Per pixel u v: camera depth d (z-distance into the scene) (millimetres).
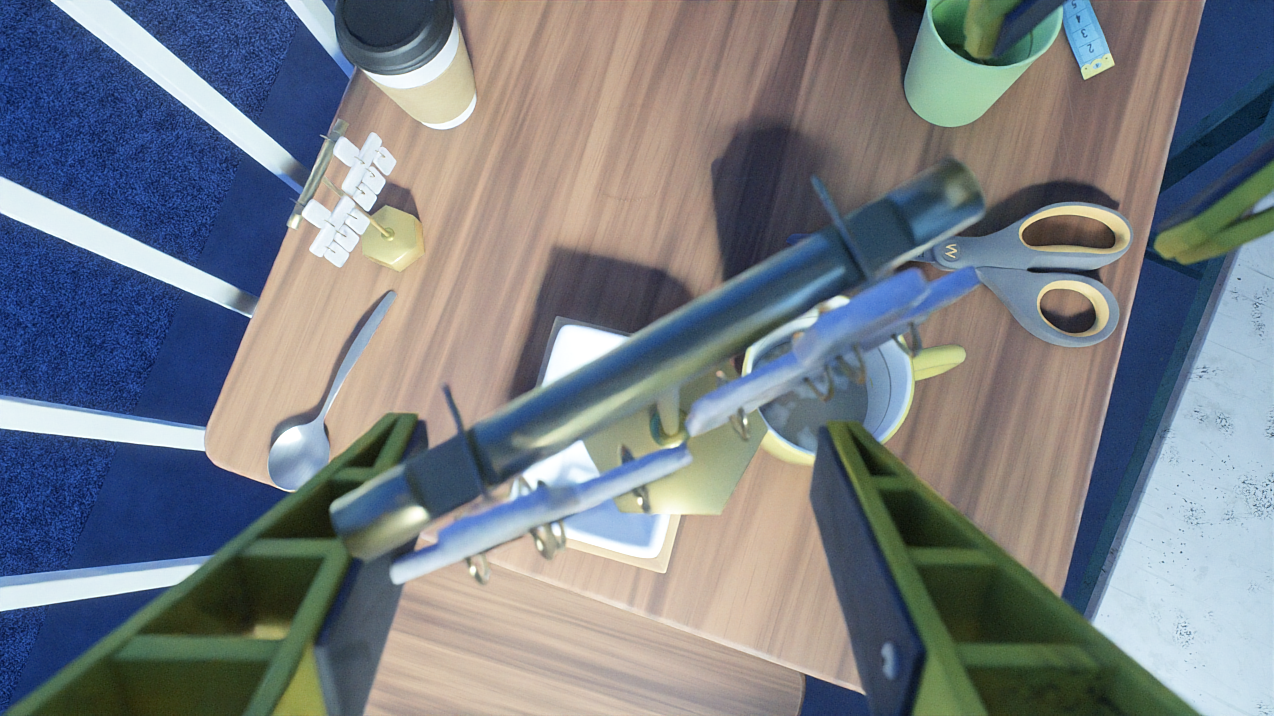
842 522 94
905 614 74
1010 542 477
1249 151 1220
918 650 70
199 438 633
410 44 440
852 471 95
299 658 66
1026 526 478
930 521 90
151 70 487
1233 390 584
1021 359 495
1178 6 529
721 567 485
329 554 78
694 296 515
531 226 531
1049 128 520
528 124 544
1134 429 1159
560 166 537
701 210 525
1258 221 78
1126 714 68
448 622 743
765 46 543
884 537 83
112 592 589
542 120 543
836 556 96
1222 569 564
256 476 513
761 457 495
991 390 493
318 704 70
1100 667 69
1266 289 596
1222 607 559
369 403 517
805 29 543
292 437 511
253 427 519
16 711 61
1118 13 531
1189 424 582
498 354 517
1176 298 1188
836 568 96
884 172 522
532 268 526
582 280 522
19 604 508
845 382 493
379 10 447
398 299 528
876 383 464
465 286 526
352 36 444
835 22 543
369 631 81
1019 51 486
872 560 83
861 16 542
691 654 725
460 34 477
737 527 488
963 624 84
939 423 492
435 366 518
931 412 493
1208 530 569
